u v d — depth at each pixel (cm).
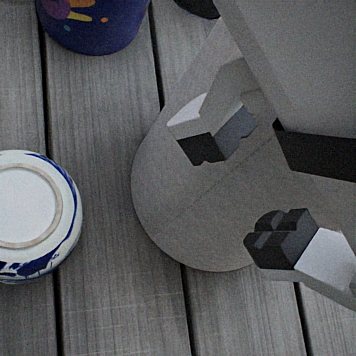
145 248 35.3
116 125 37.5
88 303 33.0
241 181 22.7
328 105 9.7
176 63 40.8
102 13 33.8
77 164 35.7
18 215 28.8
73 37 36.5
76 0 32.9
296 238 15.5
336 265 15.0
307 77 9.6
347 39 8.6
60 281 33.0
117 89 38.5
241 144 21.1
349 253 15.3
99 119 37.3
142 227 35.7
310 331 37.2
